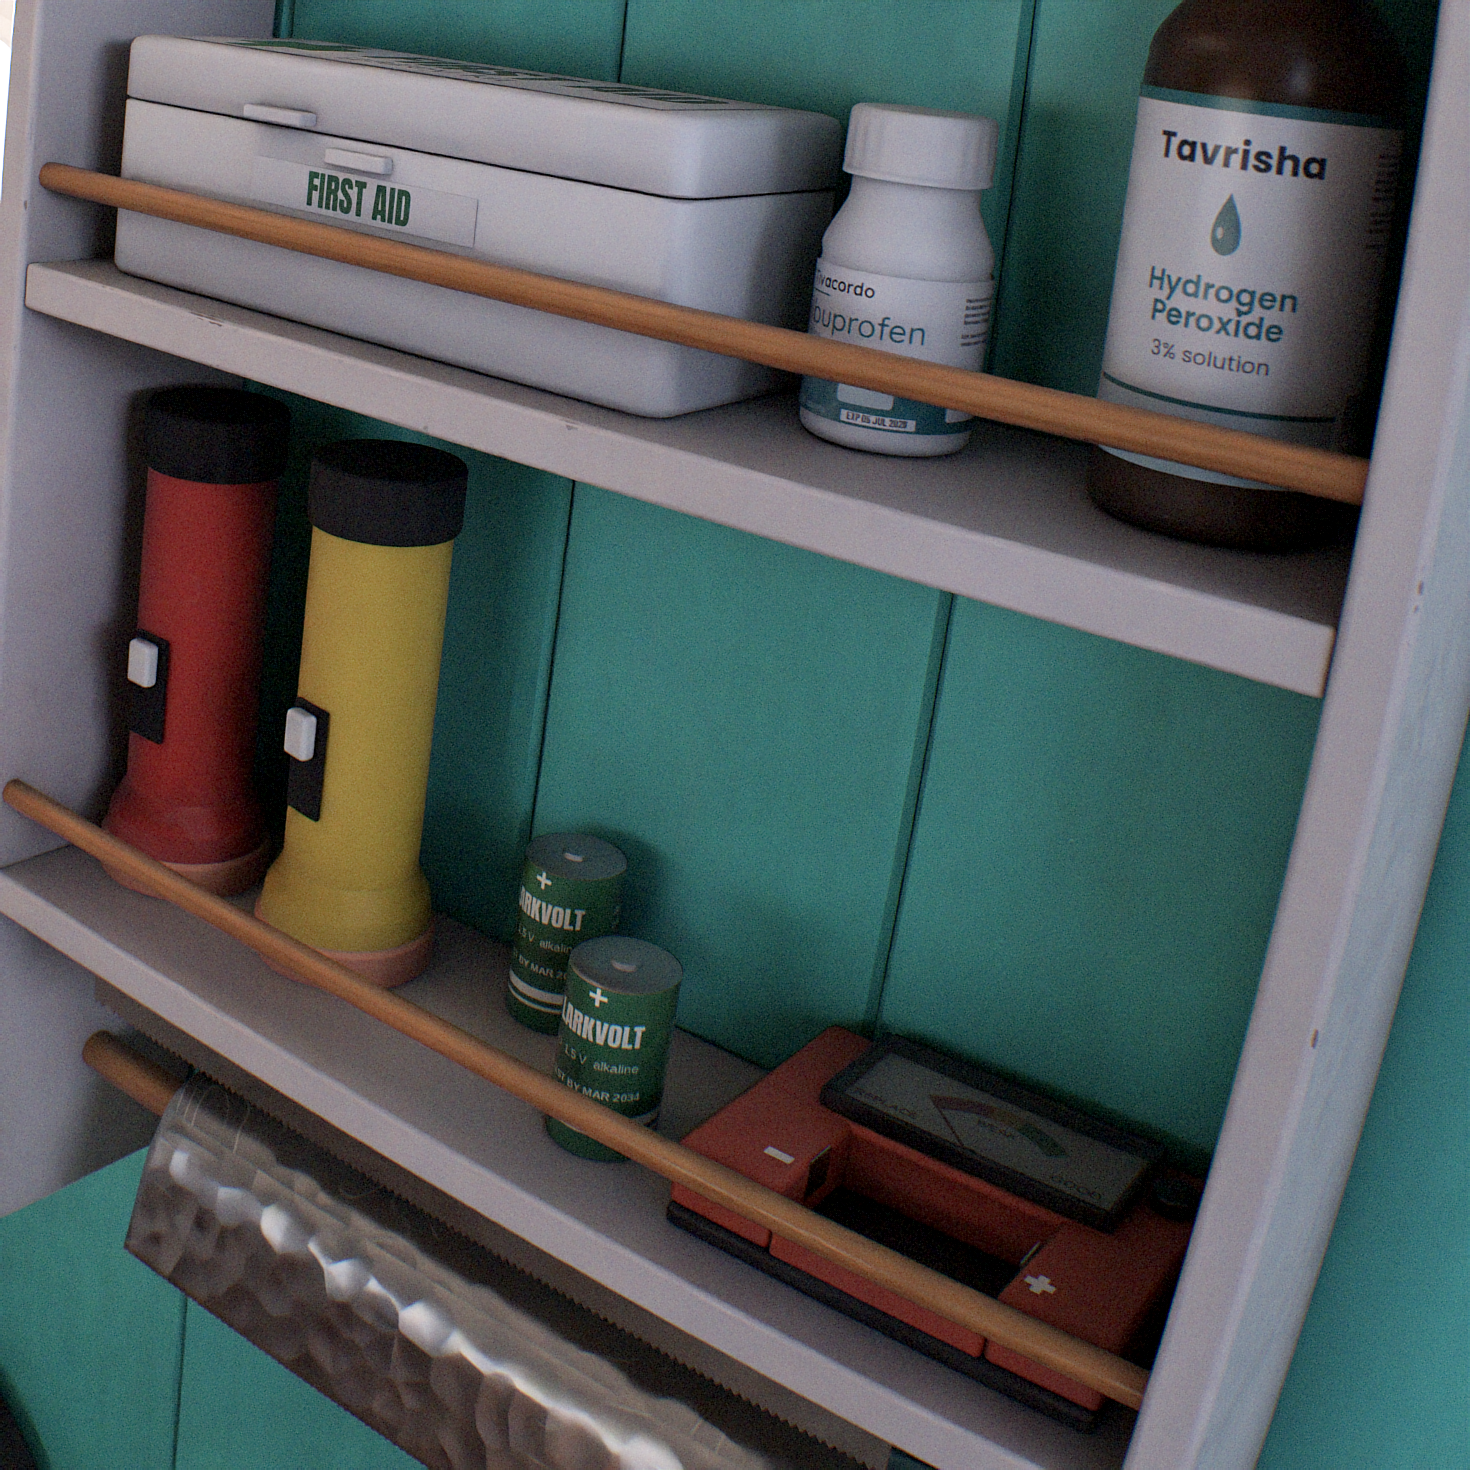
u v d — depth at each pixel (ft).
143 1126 2.473
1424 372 1.145
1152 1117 1.630
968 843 1.762
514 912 2.150
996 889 1.741
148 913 2.141
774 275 1.736
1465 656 1.359
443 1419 1.843
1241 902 1.579
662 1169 1.577
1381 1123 1.487
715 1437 1.679
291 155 1.909
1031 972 1.716
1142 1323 1.391
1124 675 1.657
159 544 2.173
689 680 1.978
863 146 1.587
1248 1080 1.218
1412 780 1.266
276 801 2.402
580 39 2.052
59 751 2.261
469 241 1.757
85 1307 2.731
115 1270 2.676
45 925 2.139
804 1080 1.727
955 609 1.773
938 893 1.783
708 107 1.725
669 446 1.557
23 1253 2.833
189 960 2.045
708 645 1.961
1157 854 1.633
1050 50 1.696
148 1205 2.157
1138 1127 1.639
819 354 1.468
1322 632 1.197
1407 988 1.477
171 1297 2.590
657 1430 1.707
